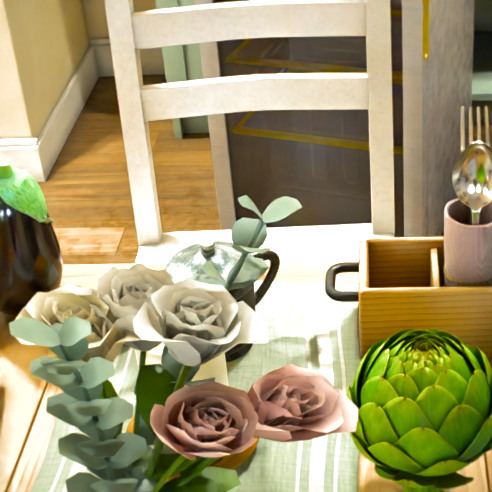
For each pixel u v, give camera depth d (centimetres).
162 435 48.1
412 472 72.2
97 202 268.7
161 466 55.3
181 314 49.8
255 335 50.4
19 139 274.5
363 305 89.5
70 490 53.5
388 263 96.2
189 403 49.4
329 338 95.6
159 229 166.2
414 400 70.3
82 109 315.6
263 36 151.9
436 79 213.5
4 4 254.9
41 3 282.9
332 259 158.3
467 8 231.5
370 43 149.2
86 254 248.8
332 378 91.0
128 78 153.4
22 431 88.7
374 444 71.8
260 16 150.3
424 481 74.0
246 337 50.1
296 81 153.8
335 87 153.4
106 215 262.9
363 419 72.4
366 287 89.2
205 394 49.3
